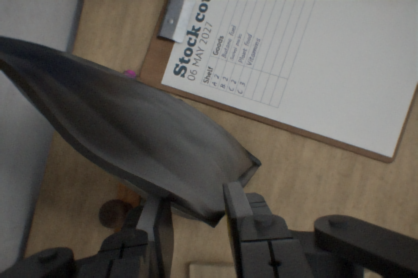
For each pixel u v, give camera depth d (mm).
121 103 167
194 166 160
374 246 81
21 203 482
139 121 160
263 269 68
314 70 437
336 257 89
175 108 228
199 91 457
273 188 442
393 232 86
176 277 455
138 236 99
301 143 440
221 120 456
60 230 481
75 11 505
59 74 156
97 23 487
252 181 446
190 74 460
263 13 450
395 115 421
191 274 434
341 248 86
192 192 133
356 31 432
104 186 475
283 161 442
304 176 437
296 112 438
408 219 418
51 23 462
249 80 449
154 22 475
